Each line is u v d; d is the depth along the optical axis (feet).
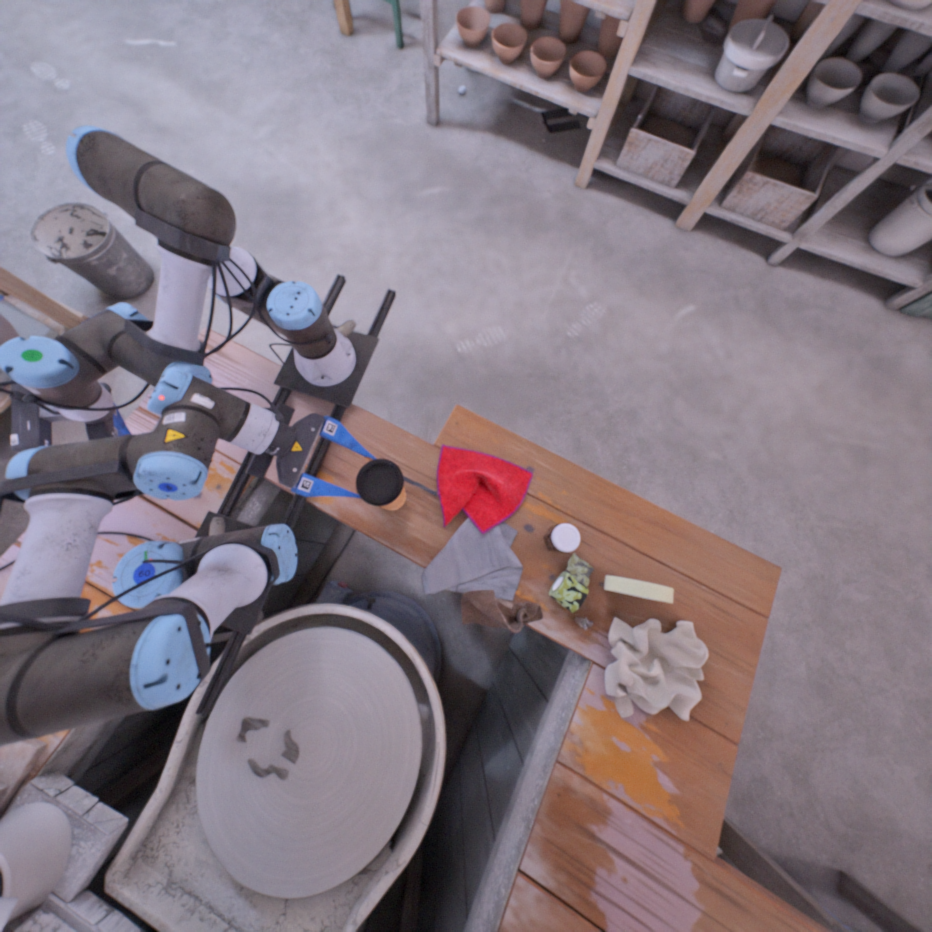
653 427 5.367
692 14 5.185
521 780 2.501
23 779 2.132
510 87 7.244
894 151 4.636
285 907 2.168
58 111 6.690
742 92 4.914
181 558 1.785
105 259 5.103
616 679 2.217
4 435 5.087
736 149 5.207
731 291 6.062
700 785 2.206
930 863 4.092
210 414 1.532
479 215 6.363
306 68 7.219
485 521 2.539
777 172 5.947
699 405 5.483
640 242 6.293
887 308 6.027
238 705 2.338
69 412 1.843
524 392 5.465
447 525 2.581
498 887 2.157
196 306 1.670
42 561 1.210
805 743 4.340
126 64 7.060
